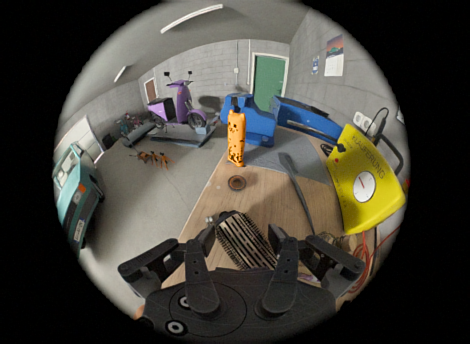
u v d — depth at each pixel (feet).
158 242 2.260
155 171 4.487
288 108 1.408
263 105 9.024
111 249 1.192
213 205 0.515
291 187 0.587
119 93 6.092
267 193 0.565
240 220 0.347
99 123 4.810
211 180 0.630
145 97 10.672
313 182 0.606
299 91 3.462
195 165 4.798
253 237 0.301
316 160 0.781
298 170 0.687
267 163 0.736
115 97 5.758
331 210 0.432
